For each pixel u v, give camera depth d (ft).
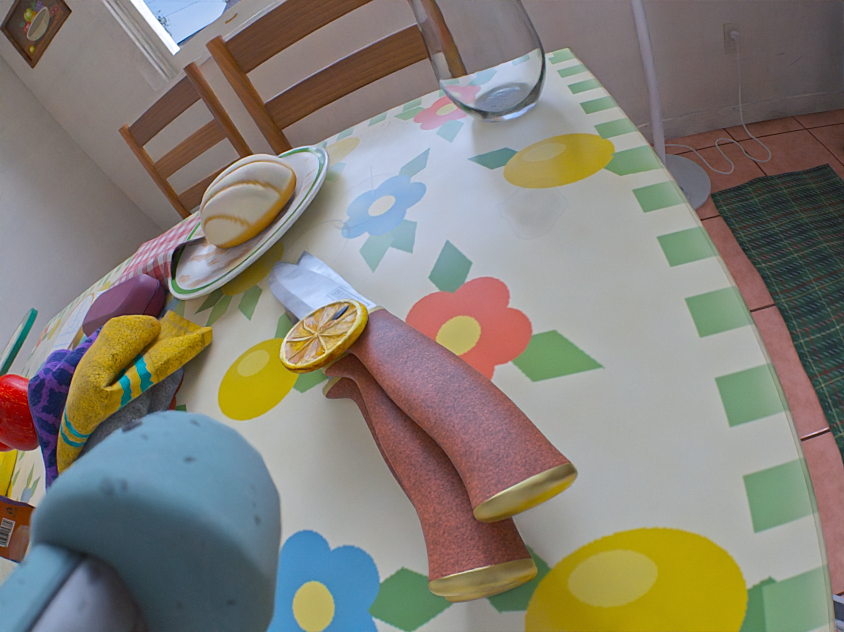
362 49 1.880
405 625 0.409
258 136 4.412
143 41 3.269
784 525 0.289
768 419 0.358
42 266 3.640
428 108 1.184
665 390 0.441
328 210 1.051
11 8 2.313
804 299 2.414
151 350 0.853
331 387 0.639
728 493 0.341
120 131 2.971
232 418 0.749
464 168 0.889
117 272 1.883
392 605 0.430
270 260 1.037
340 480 0.568
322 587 0.478
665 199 0.597
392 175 1.011
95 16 2.812
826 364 2.087
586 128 0.795
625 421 0.444
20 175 3.345
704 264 0.503
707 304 0.471
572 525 0.405
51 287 3.738
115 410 0.726
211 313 1.030
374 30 3.437
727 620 0.268
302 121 4.278
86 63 3.289
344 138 1.330
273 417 0.700
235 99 3.996
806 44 2.655
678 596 0.308
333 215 1.021
